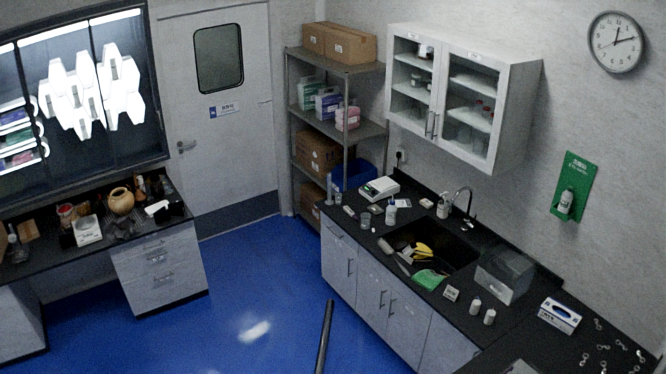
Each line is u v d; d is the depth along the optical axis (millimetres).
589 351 1949
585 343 1998
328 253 3325
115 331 3126
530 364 1933
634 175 1790
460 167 2851
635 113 1695
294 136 4075
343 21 3403
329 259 3343
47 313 3205
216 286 3610
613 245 1993
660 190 1678
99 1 2581
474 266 2565
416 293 2418
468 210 2786
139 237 2827
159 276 3114
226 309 3395
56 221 2926
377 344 3111
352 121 3327
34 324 2724
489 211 2740
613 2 1593
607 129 1859
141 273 3011
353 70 2989
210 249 4010
